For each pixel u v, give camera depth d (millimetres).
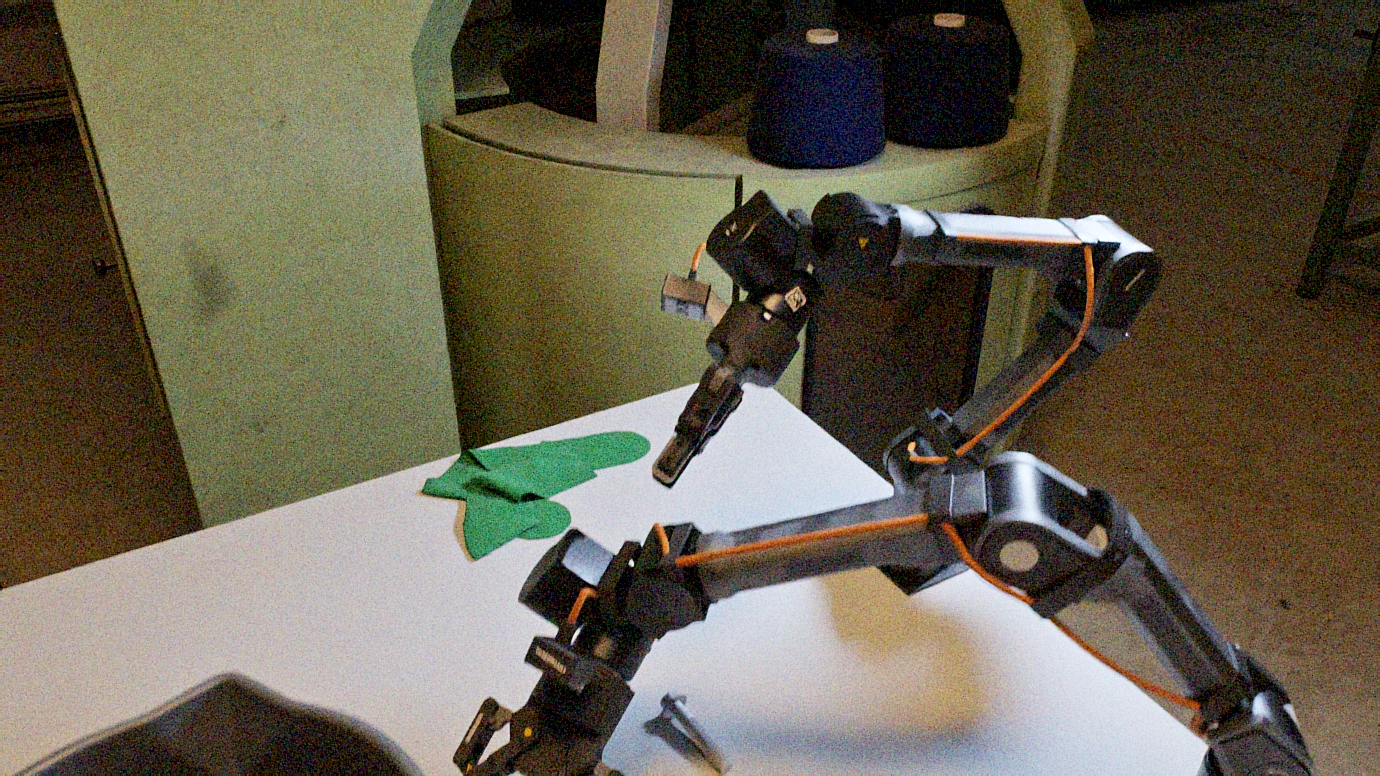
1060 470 2646
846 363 2780
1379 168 4384
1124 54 5823
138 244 1550
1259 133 4743
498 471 1364
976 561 788
